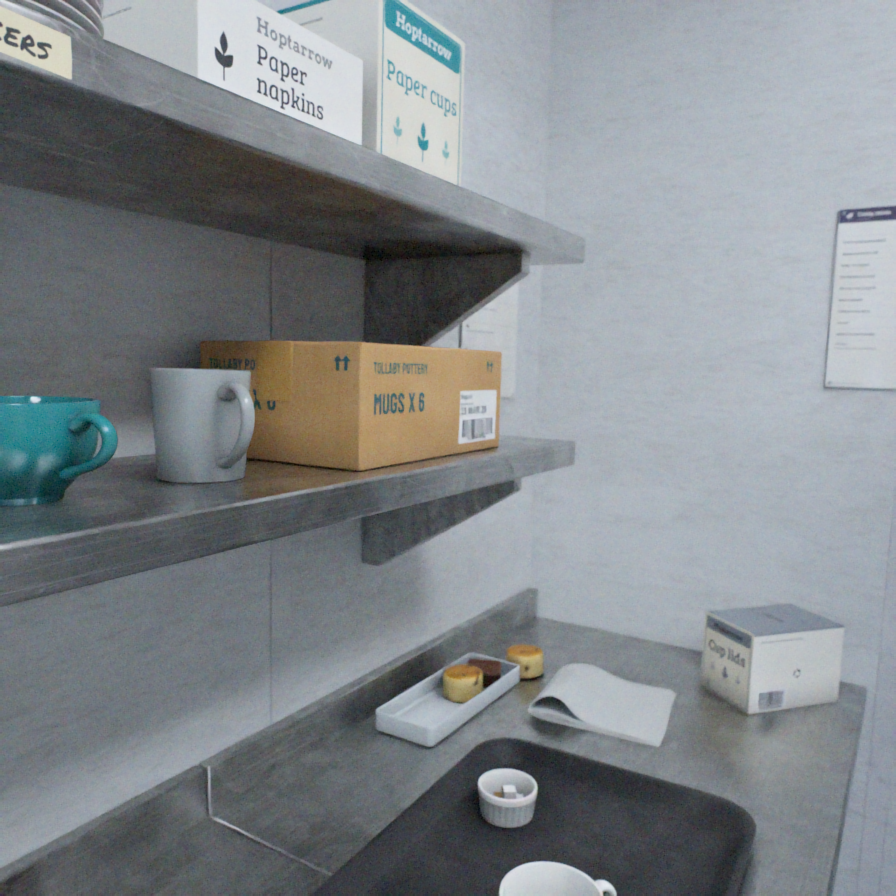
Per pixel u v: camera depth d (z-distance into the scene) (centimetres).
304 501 60.5
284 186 63.5
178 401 60.7
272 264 93.2
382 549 111.1
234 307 89.0
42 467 49.7
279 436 75.4
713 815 90.6
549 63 153.0
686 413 144.7
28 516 47.8
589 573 157.9
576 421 156.6
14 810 71.4
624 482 152.3
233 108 51.3
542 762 101.7
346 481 65.3
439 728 107.7
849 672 133.6
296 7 81.7
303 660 104.5
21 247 67.7
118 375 76.9
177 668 86.3
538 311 158.1
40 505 51.3
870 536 130.1
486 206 80.9
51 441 49.5
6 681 69.8
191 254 83.2
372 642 117.9
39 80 40.5
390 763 102.1
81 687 76.3
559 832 87.3
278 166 57.0
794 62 130.2
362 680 114.1
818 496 133.9
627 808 92.5
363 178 63.4
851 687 131.1
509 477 90.8
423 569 128.6
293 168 57.5
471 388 88.8
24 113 46.1
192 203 71.4
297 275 97.3
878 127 124.6
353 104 72.7
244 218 78.3
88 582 45.1
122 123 47.5
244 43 61.0
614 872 80.6
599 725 113.3
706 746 109.0
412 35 81.4
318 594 106.0
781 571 138.1
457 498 103.6
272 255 93.1
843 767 104.2
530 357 156.7
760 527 139.4
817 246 130.7
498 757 102.7
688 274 142.4
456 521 104.0
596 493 155.6
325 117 69.6
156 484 61.1
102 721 78.6
